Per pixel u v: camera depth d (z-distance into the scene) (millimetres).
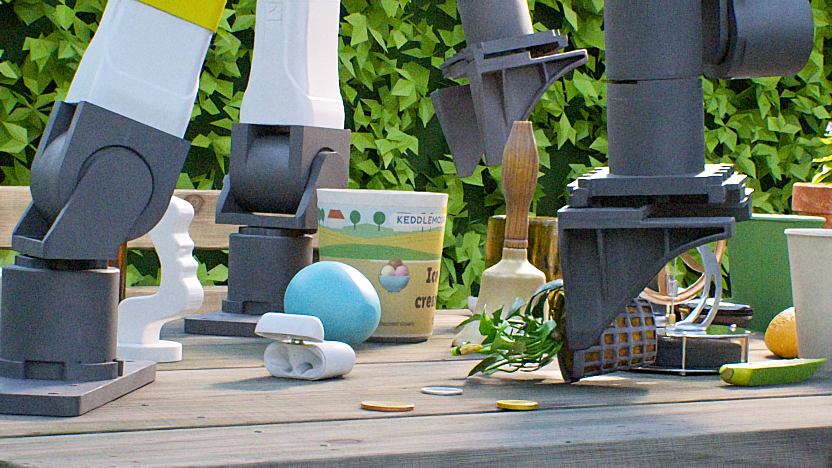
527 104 1982
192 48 1289
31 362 1269
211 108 3190
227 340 1663
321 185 1776
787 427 1276
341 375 1440
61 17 3004
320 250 1717
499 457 1154
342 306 1582
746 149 3767
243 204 1811
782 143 3929
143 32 1279
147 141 1274
